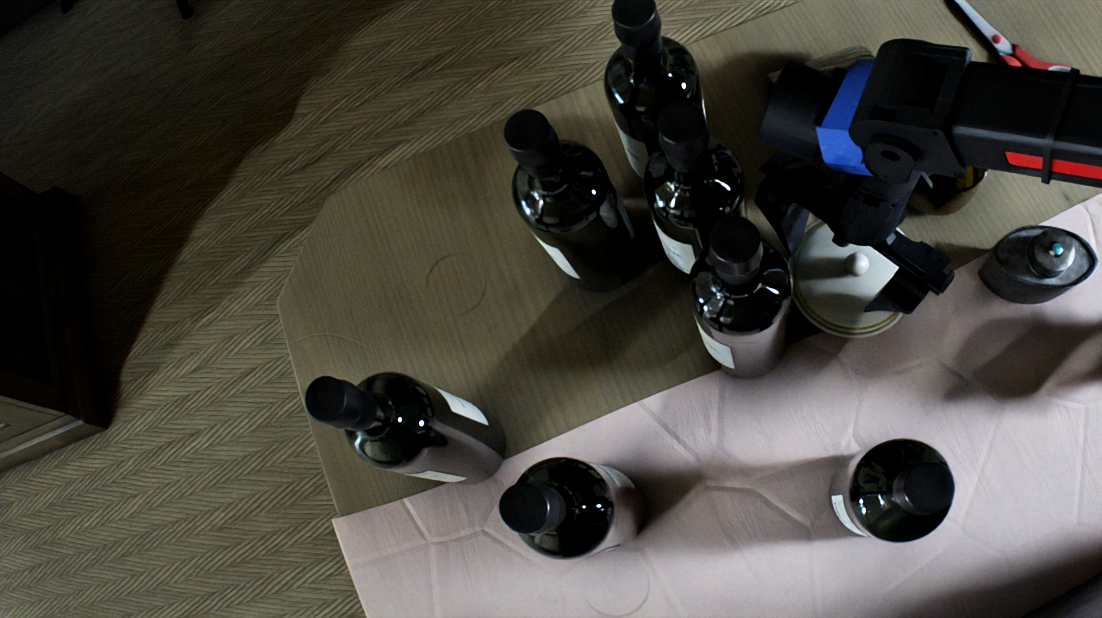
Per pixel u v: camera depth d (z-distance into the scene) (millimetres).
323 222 900
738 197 674
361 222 897
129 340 1617
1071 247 743
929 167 560
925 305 832
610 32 1774
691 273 651
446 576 771
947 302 831
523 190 670
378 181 911
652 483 792
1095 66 904
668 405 816
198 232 1689
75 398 1491
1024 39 920
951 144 549
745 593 753
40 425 1451
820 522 771
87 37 1894
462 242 883
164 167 1747
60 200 1679
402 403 618
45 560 1453
